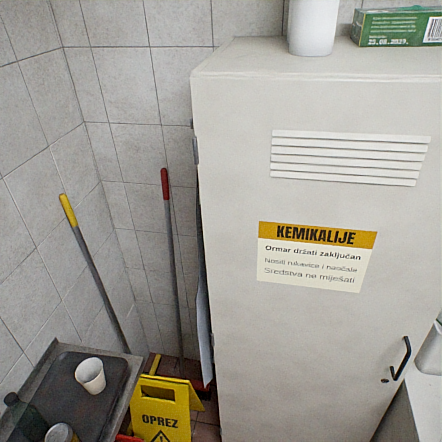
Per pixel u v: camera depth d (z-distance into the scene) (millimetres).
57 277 1154
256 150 665
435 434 907
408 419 977
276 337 1009
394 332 895
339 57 683
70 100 1142
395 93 556
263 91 596
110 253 1502
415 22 722
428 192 646
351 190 676
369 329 907
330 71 591
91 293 1376
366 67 606
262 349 1060
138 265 1640
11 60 891
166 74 1068
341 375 1058
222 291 935
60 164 1119
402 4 848
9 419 974
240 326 1013
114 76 1106
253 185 714
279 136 639
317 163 652
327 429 1285
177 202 1363
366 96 568
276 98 599
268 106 610
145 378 1399
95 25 1023
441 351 966
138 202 1404
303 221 743
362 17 746
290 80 577
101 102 1170
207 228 810
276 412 1286
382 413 1141
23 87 939
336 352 995
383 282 801
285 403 1232
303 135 626
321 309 898
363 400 1117
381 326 891
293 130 627
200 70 630
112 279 1540
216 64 667
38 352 1091
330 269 809
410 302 821
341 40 846
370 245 745
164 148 1230
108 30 1025
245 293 921
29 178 989
